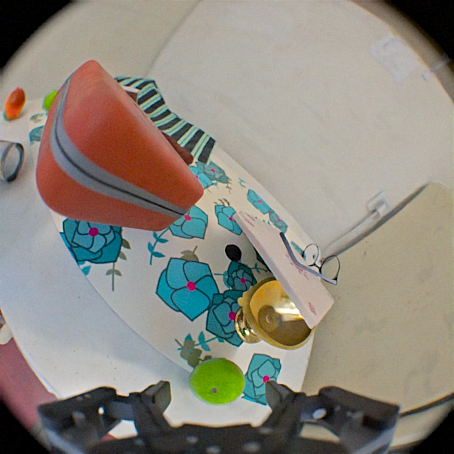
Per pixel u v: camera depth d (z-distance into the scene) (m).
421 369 0.067
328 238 0.571
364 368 0.171
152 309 0.158
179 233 0.235
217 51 0.355
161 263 0.195
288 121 0.433
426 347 0.086
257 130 0.490
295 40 0.246
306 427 0.142
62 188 0.058
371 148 0.350
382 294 0.262
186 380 0.130
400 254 0.274
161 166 0.105
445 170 0.196
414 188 0.315
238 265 0.267
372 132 0.322
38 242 0.101
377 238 0.393
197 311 0.187
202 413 0.110
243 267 0.271
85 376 0.073
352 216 0.489
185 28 0.298
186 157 0.314
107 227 0.171
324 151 0.435
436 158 0.207
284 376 0.191
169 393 0.085
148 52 0.356
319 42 0.218
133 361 0.114
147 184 0.108
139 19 0.160
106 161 0.067
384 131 0.296
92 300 0.123
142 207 0.126
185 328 0.167
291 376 0.197
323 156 0.444
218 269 0.241
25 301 0.065
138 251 0.184
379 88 0.223
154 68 0.453
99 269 0.143
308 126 0.415
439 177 0.227
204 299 0.202
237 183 0.412
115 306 0.135
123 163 0.077
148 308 0.156
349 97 0.299
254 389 0.157
